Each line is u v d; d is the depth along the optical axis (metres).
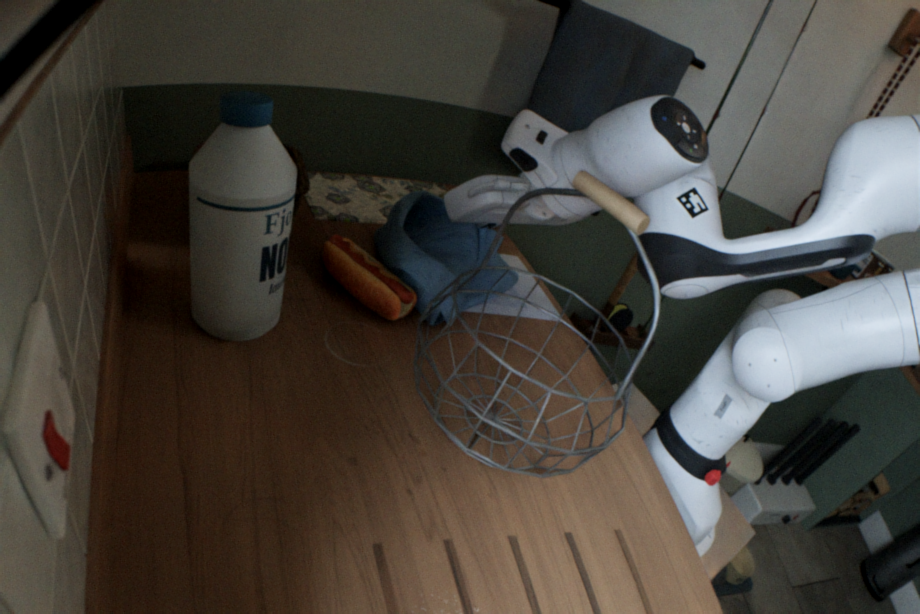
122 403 0.546
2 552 0.202
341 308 0.631
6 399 0.211
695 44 0.517
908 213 0.191
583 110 0.646
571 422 0.556
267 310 0.560
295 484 0.500
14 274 0.218
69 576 0.321
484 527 0.483
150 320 0.611
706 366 0.572
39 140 0.244
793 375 0.399
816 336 0.371
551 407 0.565
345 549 0.469
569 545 0.475
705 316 1.112
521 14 0.563
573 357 0.615
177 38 0.638
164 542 0.469
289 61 0.680
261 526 0.478
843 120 0.514
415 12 0.591
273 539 0.472
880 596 1.416
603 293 1.089
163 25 0.617
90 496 0.406
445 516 0.488
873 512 1.511
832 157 0.230
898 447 1.089
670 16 0.488
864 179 0.207
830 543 1.584
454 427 0.542
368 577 0.456
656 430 0.676
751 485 1.538
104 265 0.512
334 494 0.496
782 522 1.590
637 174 0.346
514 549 0.471
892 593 1.369
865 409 1.220
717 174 0.745
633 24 0.490
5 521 0.208
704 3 0.443
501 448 0.531
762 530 1.597
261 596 0.447
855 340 0.337
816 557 1.542
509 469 0.465
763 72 0.509
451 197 0.517
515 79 0.672
